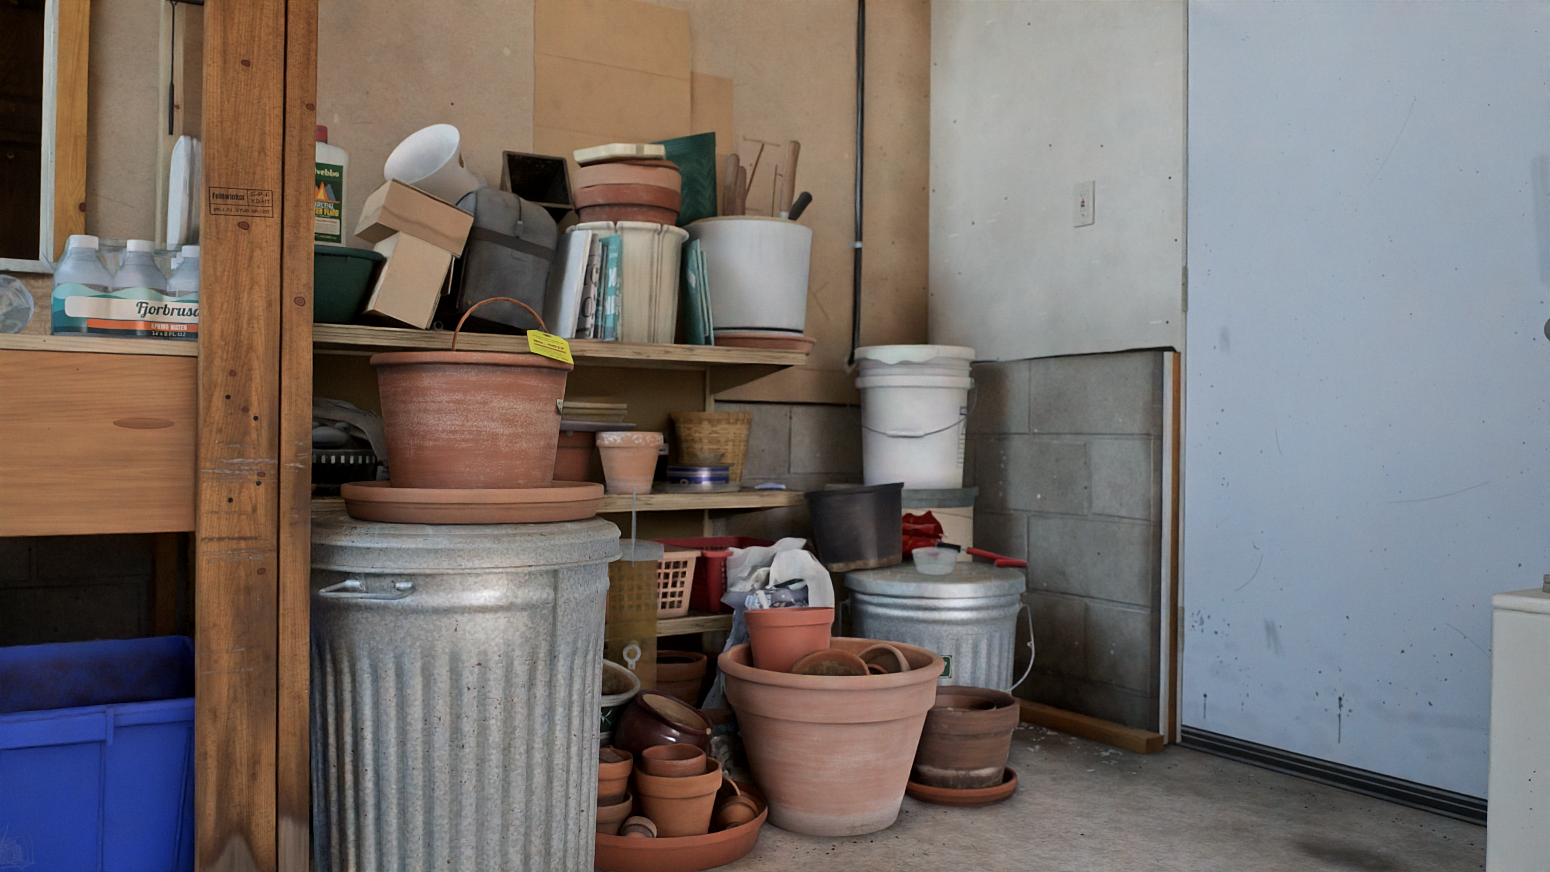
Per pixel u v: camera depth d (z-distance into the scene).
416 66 2.787
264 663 1.457
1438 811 2.286
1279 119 2.610
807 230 2.919
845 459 3.482
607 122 3.036
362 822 1.532
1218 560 2.734
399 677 1.517
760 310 2.839
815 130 3.404
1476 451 2.246
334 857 1.566
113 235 2.448
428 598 1.505
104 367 1.396
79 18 2.395
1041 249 3.235
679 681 2.611
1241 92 2.692
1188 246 2.813
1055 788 2.447
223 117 1.429
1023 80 3.298
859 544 2.668
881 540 2.678
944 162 3.576
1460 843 2.113
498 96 2.896
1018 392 3.165
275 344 1.463
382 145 2.746
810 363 3.398
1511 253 2.195
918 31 3.608
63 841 1.476
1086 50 3.103
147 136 2.481
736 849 1.999
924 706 2.157
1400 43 2.377
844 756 2.097
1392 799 2.364
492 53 2.887
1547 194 2.142
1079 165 3.121
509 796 1.556
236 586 1.440
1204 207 2.776
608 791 1.981
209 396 1.423
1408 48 2.363
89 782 1.487
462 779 1.523
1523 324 2.176
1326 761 2.496
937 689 2.541
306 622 1.485
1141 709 2.808
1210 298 2.760
